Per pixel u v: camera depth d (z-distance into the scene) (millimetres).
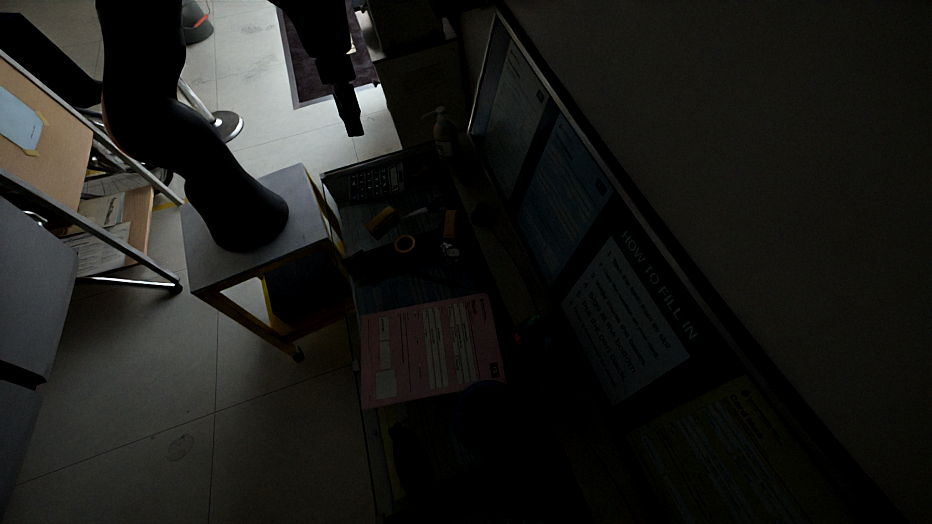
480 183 1118
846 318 379
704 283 538
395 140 2505
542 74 798
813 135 352
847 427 422
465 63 1509
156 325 1998
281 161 2506
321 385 1759
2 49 1828
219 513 1558
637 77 546
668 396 625
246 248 1296
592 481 733
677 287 578
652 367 645
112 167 2288
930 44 275
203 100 2886
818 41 329
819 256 382
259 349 1876
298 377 1788
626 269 666
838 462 434
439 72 1500
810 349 427
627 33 540
